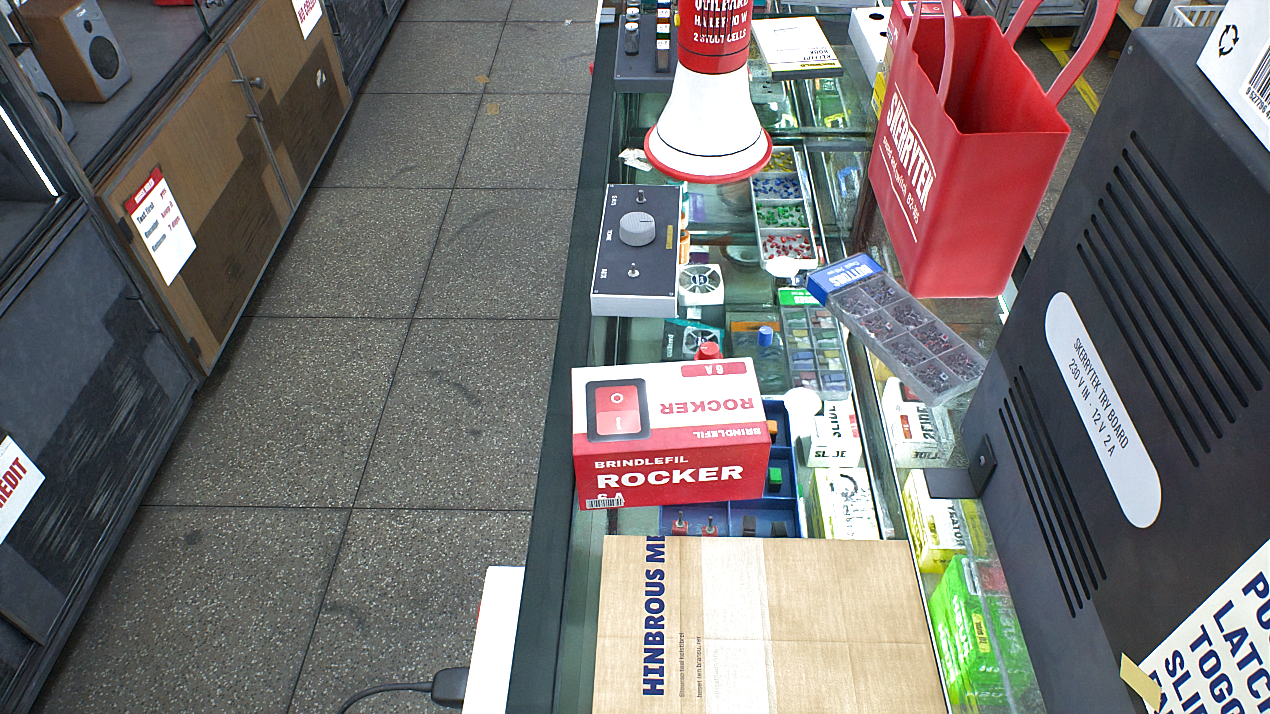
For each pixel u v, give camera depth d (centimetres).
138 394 174.2
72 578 155.5
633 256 84.0
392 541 173.2
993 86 84.3
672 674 56.8
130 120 173.0
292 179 239.4
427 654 156.2
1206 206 39.2
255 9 217.1
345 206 255.6
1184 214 40.9
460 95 302.1
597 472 62.8
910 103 81.4
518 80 309.4
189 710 149.7
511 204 255.3
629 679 56.6
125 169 165.6
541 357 209.7
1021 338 59.2
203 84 193.2
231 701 150.7
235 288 208.2
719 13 87.0
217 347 200.2
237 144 208.6
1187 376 41.0
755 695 55.8
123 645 158.4
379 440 191.9
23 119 144.3
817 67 115.3
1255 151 36.9
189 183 187.8
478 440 191.5
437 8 353.6
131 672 154.7
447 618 161.2
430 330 217.0
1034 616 56.7
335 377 205.8
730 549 63.5
